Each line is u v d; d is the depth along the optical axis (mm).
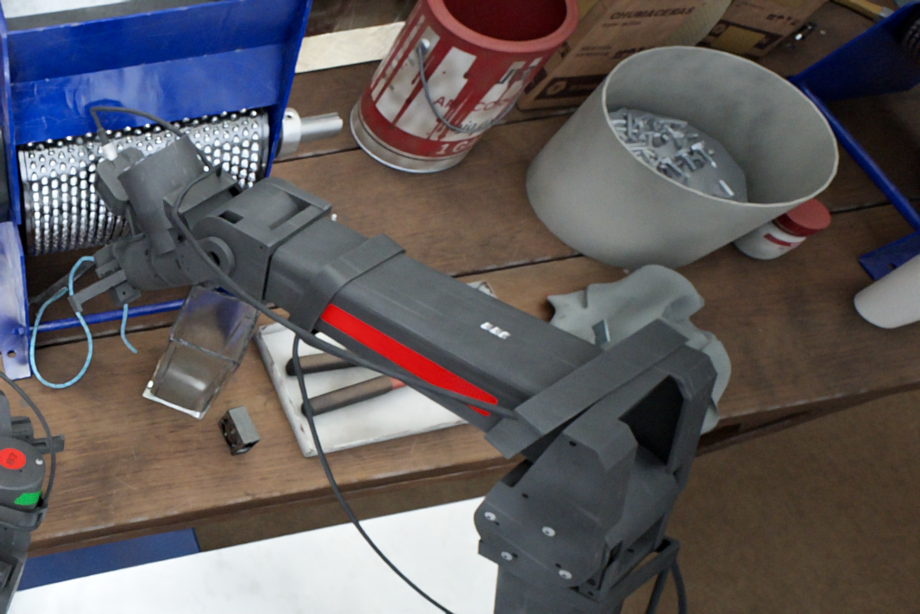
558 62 896
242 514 1188
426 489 1607
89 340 779
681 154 836
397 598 656
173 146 488
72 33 527
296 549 675
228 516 1180
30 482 512
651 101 888
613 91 873
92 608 651
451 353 353
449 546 676
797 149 799
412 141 879
